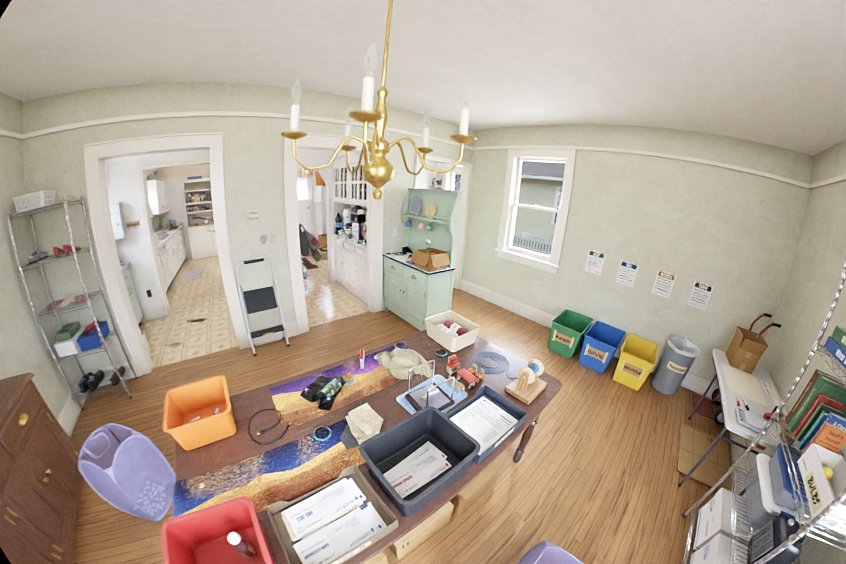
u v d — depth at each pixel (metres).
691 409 1.834
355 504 0.668
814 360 0.684
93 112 0.915
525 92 2.055
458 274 4.656
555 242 3.239
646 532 0.929
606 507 1.159
